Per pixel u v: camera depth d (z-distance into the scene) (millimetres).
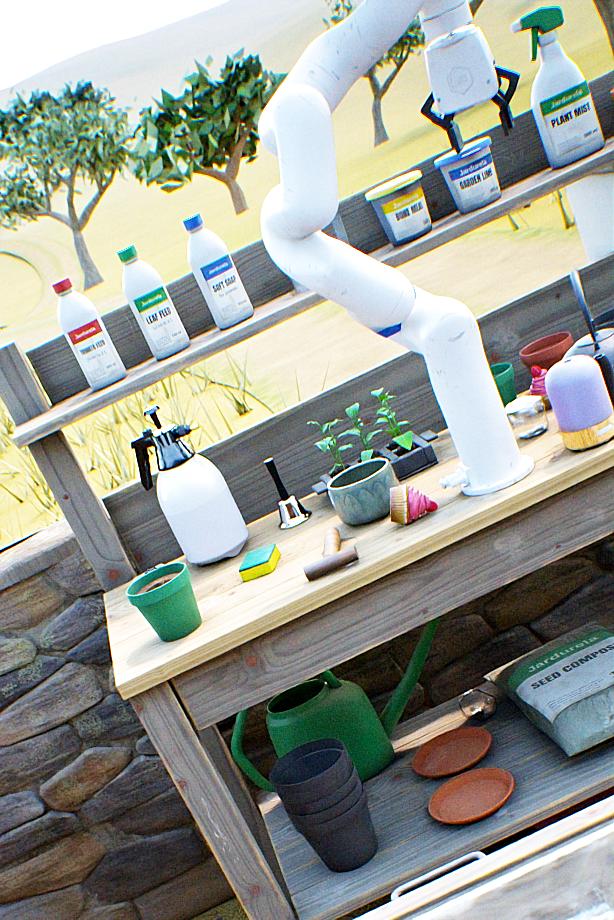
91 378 2353
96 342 2326
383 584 2120
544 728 2465
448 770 2575
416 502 2121
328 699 2626
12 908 2985
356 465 2290
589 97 2317
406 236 2341
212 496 2338
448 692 2959
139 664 2111
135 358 2452
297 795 2320
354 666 2899
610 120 2437
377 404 2565
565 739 2384
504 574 2150
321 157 1841
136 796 2931
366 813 2388
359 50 1867
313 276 1958
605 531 2152
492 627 2941
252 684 2146
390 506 2122
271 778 2383
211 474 2341
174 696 2120
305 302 2303
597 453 2068
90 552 2527
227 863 2254
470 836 2346
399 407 2574
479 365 2045
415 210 2321
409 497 2118
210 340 2329
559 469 2077
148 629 2247
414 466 2370
